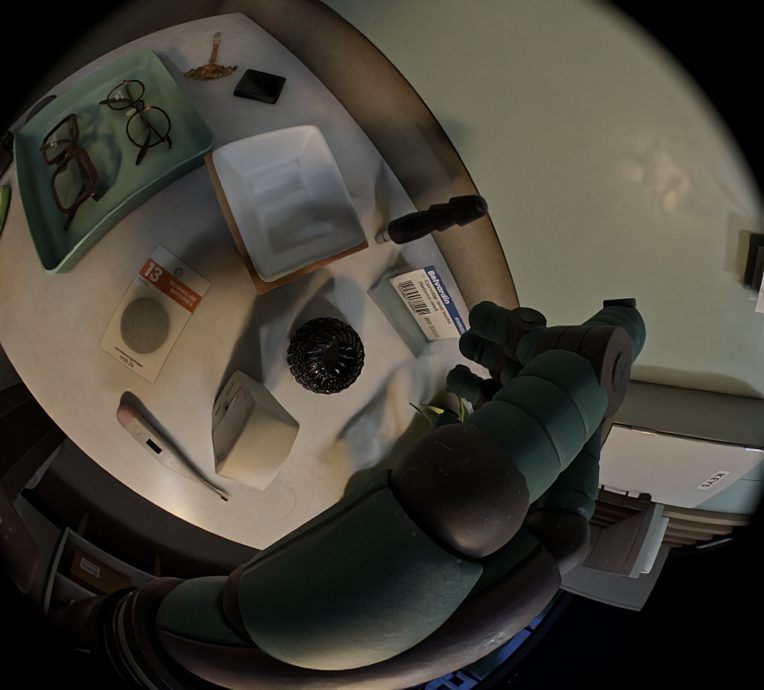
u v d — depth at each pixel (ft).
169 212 0.431
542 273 0.724
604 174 0.320
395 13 0.215
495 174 0.571
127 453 0.399
